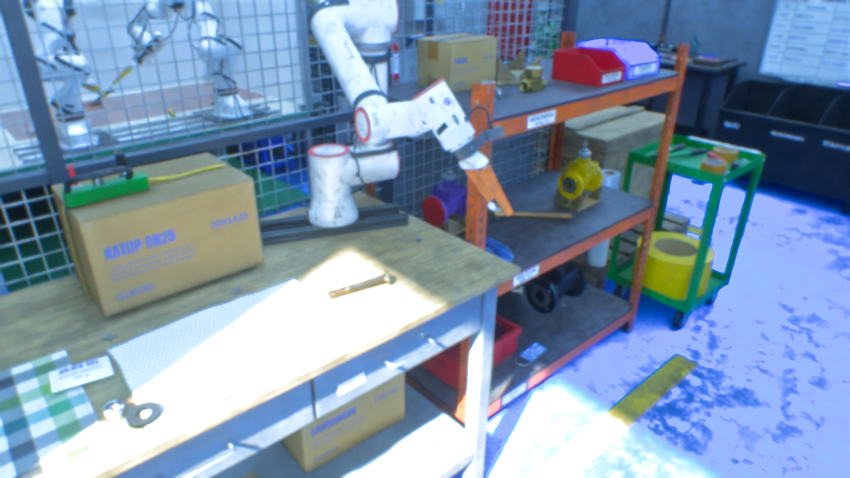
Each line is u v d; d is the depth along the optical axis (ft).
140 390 3.612
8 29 4.144
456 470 5.805
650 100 17.150
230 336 4.130
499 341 7.218
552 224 7.313
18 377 3.746
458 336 5.030
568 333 8.071
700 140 9.013
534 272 6.475
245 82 12.768
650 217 7.968
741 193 13.974
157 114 10.768
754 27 14.502
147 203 4.192
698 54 15.536
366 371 4.395
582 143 9.723
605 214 7.583
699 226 12.289
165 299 4.605
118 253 4.147
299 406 4.056
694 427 7.055
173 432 3.309
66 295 4.669
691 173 7.894
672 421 7.151
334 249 5.374
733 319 9.142
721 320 9.120
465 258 5.196
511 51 9.394
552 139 8.914
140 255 4.258
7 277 9.012
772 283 10.134
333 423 5.633
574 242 6.852
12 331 4.218
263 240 5.437
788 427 7.035
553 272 8.100
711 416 7.220
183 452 3.540
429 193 7.927
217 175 4.722
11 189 4.510
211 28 9.657
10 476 3.023
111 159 4.926
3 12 4.092
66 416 3.424
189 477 3.492
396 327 4.237
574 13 8.286
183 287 4.575
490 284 4.824
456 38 6.167
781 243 11.537
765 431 6.980
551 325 8.249
